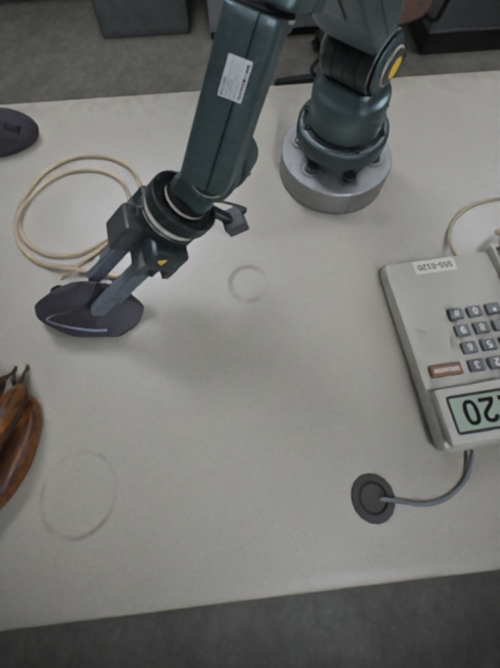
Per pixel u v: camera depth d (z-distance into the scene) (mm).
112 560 415
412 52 2159
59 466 454
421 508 434
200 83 2055
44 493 442
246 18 255
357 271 563
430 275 525
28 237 592
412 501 430
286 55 2152
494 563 412
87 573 410
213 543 421
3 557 416
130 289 459
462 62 2120
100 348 515
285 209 612
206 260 572
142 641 1070
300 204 616
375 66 440
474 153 661
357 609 1098
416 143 671
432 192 625
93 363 507
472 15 1962
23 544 421
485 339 480
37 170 649
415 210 610
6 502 424
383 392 489
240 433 469
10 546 421
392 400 484
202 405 483
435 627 1080
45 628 1084
